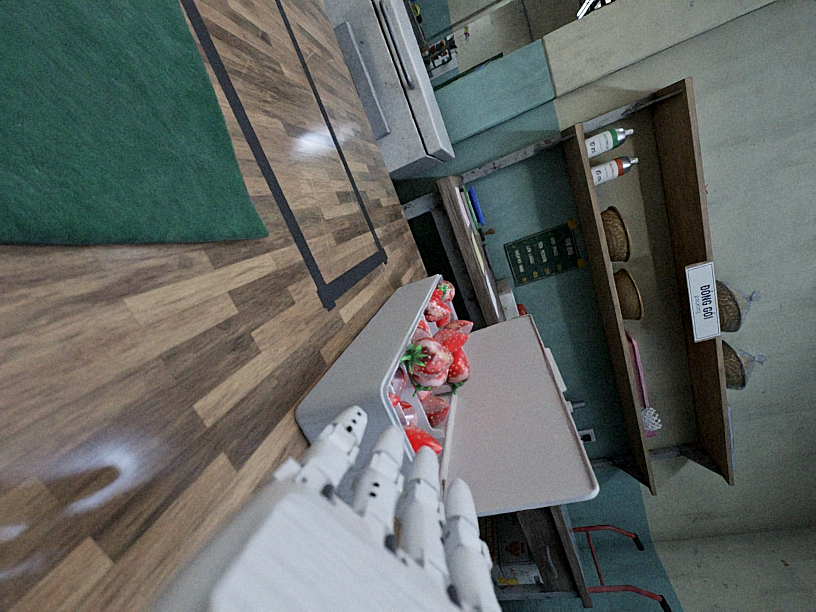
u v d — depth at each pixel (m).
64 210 0.131
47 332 0.123
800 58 1.092
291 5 0.453
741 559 1.791
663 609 1.624
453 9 5.027
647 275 1.447
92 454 0.125
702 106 1.191
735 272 1.380
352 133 0.540
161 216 0.172
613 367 1.613
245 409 0.197
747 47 1.107
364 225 0.469
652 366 1.601
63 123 0.140
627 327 1.550
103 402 0.133
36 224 0.121
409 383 0.296
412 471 0.143
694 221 1.171
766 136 1.190
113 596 0.119
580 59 1.164
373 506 0.093
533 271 1.524
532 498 0.222
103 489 0.125
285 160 0.321
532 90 1.225
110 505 0.126
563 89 1.207
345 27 0.729
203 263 0.199
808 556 1.691
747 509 1.820
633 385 1.399
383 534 0.085
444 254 1.570
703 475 1.785
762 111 1.165
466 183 1.434
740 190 1.268
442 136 0.943
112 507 0.126
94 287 0.142
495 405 0.334
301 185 0.336
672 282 1.440
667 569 1.883
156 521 0.138
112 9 0.178
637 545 1.904
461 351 0.384
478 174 1.374
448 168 1.424
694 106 1.010
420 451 0.160
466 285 0.927
